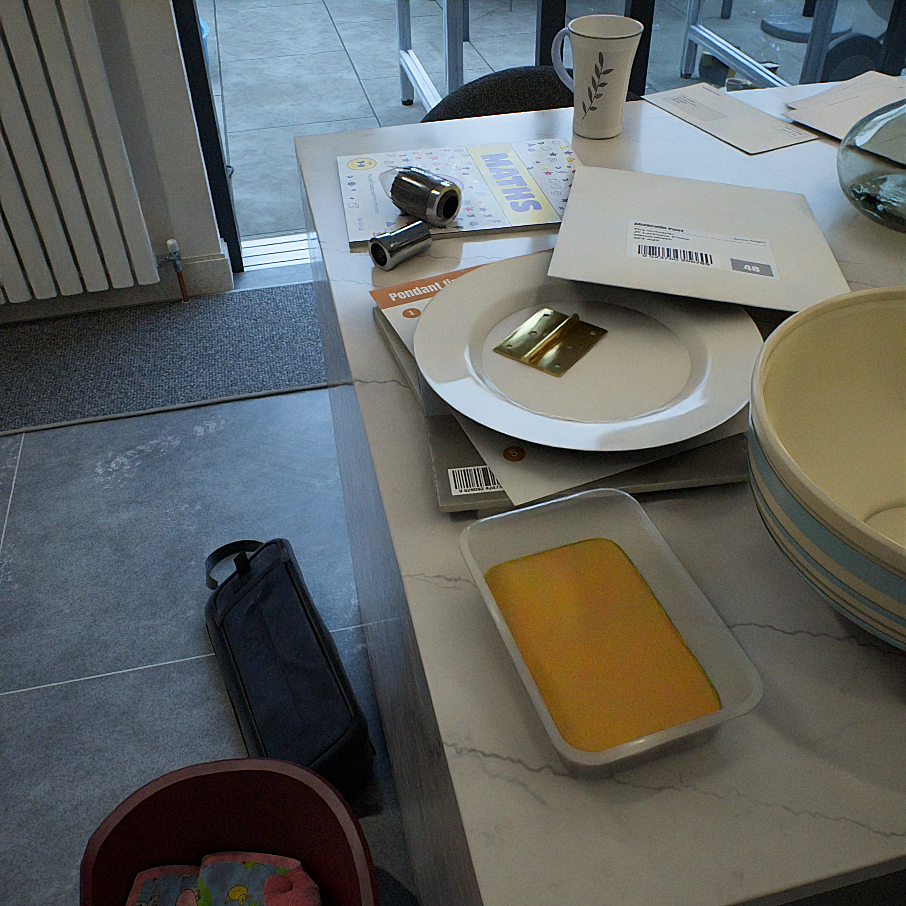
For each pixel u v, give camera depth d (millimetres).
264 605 1566
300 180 1100
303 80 3968
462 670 513
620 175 951
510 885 420
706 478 603
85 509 1929
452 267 858
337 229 922
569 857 430
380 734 1505
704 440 632
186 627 1683
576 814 446
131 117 2240
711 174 1006
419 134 1109
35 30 2061
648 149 1062
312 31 4531
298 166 1091
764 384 523
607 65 1021
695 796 452
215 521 1894
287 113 3667
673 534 589
